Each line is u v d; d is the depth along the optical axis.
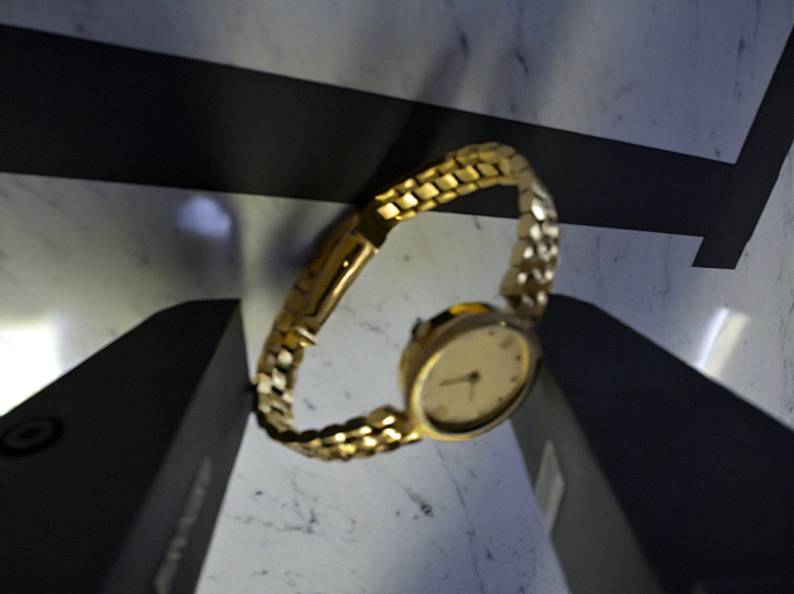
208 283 0.129
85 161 0.109
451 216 0.149
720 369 0.238
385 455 0.177
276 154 0.123
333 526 0.181
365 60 0.123
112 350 0.097
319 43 0.117
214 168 0.119
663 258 0.192
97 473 0.070
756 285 0.222
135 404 0.083
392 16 0.121
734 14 0.160
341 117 0.126
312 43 0.117
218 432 0.097
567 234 0.169
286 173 0.126
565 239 0.169
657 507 0.064
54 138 0.105
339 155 0.129
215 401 0.095
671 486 0.067
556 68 0.143
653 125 0.165
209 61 0.110
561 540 0.085
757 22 0.165
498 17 0.131
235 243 0.128
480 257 0.159
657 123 0.165
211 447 0.092
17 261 0.111
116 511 0.064
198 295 0.130
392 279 0.150
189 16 0.106
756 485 0.067
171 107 0.111
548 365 0.091
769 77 0.176
